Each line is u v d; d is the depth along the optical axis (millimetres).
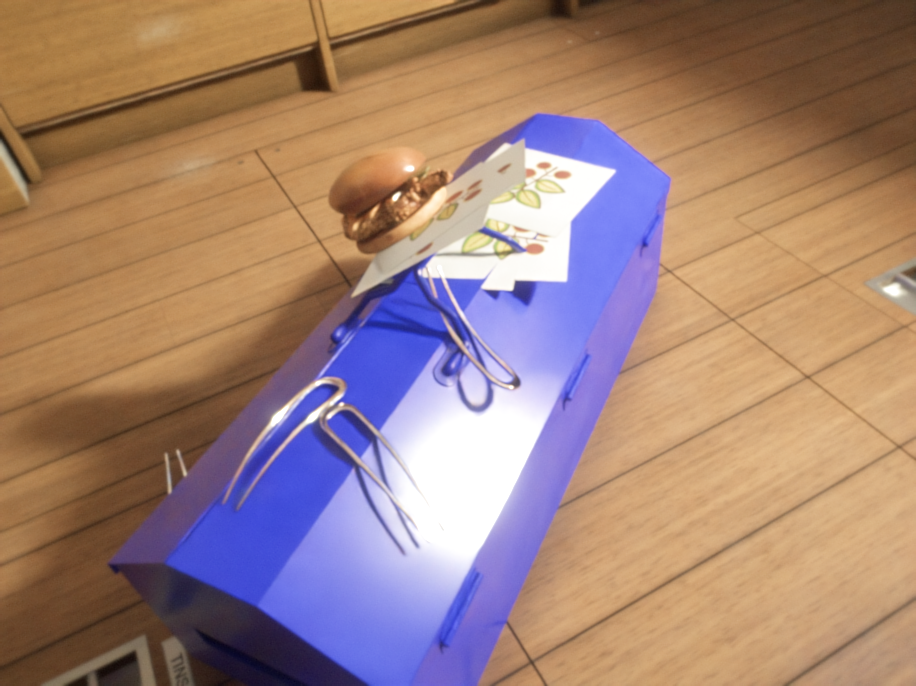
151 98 1383
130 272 1097
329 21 1403
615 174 792
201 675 638
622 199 777
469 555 509
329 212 1163
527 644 629
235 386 898
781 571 655
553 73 1453
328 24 1406
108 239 1170
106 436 857
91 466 825
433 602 482
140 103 1379
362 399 548
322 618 447
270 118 1432
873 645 600
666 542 686
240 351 942
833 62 1367
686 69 1407
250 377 905
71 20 1208
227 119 1448
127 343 977
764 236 1009
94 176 1330
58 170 1361
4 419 894
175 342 968
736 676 594
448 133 1315
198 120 1447
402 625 466
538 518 660
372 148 1303
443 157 1254
